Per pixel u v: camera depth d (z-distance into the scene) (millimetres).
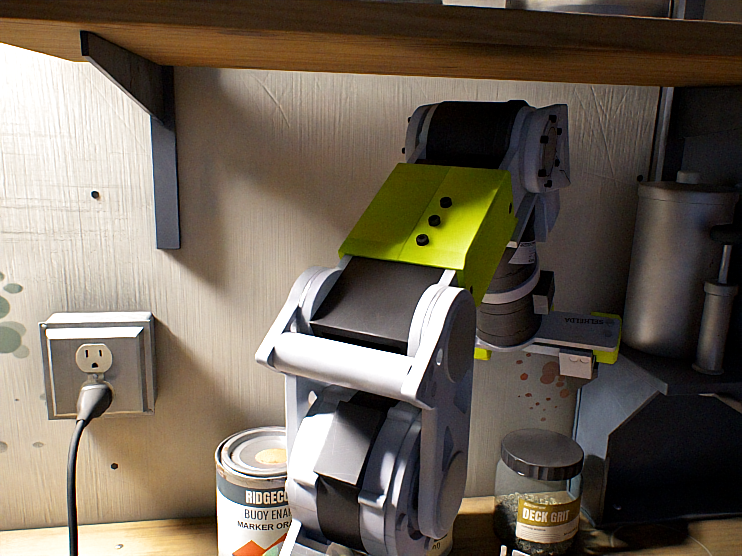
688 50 377
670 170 755
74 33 369
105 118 650
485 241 323
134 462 743
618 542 747
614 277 789
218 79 659
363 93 686
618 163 754
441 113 387
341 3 339
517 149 363
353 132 694
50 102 638
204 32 343
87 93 642
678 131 739
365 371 268
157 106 604
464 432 316
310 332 299
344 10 340
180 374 727
